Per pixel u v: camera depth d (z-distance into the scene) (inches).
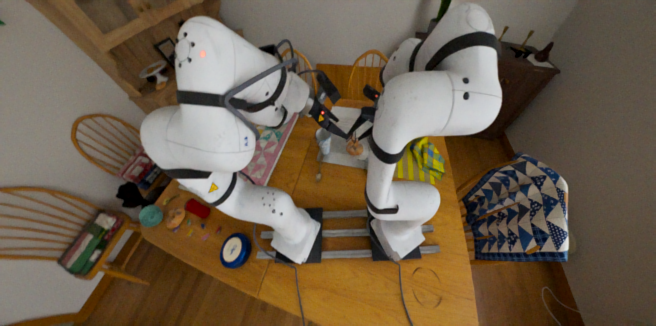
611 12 30.87
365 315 17.47
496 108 6.81
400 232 16.63
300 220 17.38
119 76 40.37
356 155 29.88
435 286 18.26
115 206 47.05
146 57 49.61
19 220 29.69
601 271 28.64
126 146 45.85
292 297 18.93
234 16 70.06
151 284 45.83
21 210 29.79
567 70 40.14
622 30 29.14
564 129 40.43
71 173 36.59
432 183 25.48
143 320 40.57
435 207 12.05
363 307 17.89
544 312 34.43
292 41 73.08
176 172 8.29
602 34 32.14
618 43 29.54
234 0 64.90
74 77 35.01
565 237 15.25
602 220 29.76
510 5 43.96
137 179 41.34
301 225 17.80
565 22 40.67
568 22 39.82
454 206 23.23
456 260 19.46
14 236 29.36
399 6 53.85
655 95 24.88
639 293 23.99
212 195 11.31
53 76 31.79
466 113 6.95
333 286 19.27
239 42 6.88
